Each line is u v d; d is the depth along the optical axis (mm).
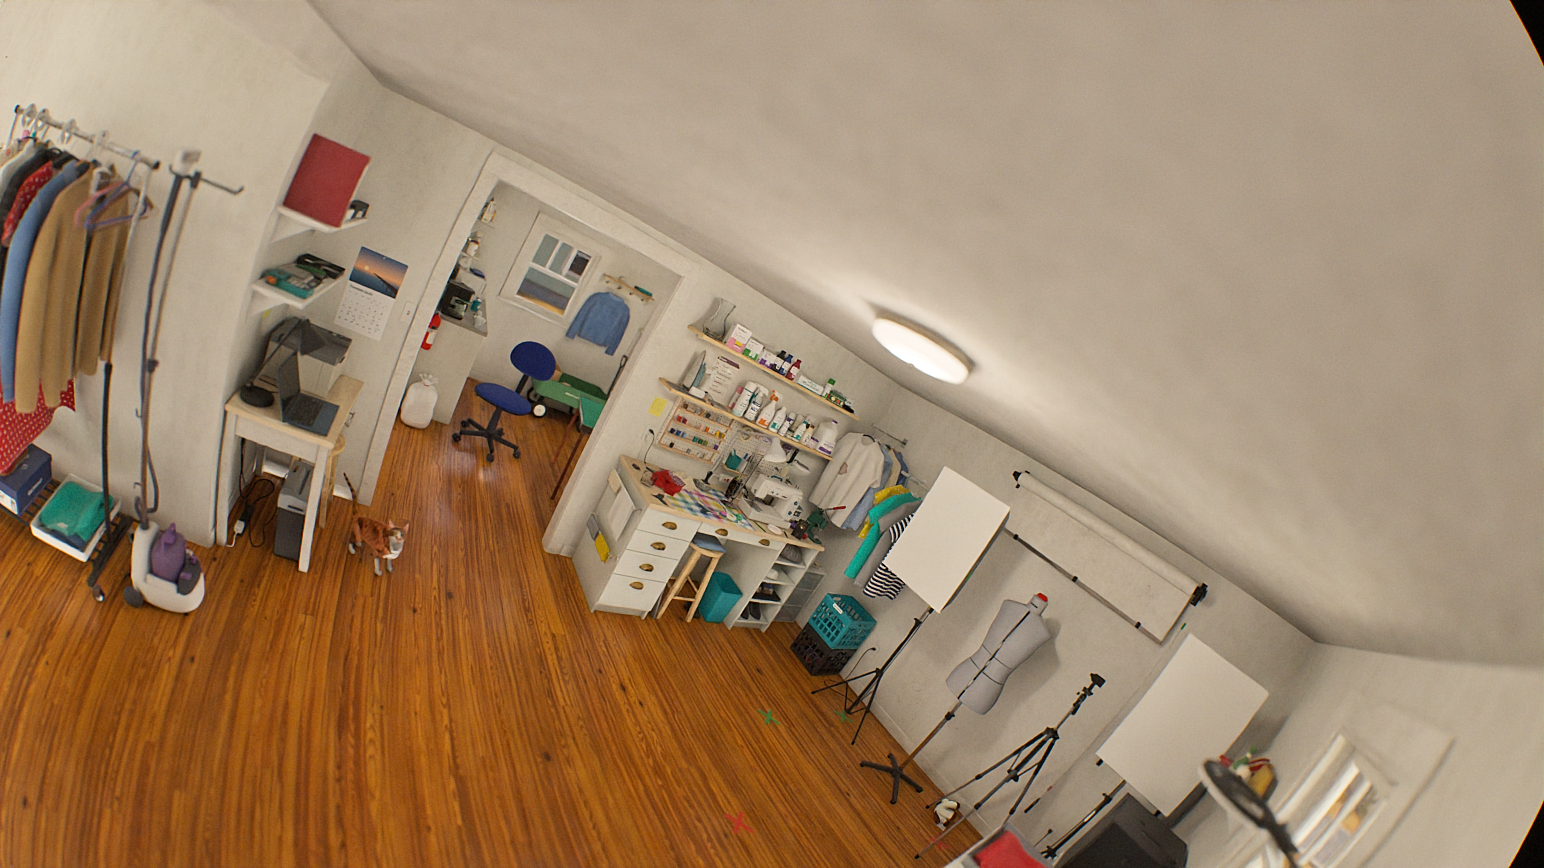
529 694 2099
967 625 3190
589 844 1523
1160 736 1561
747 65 498
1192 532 1588
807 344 3617
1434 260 106
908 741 3160
